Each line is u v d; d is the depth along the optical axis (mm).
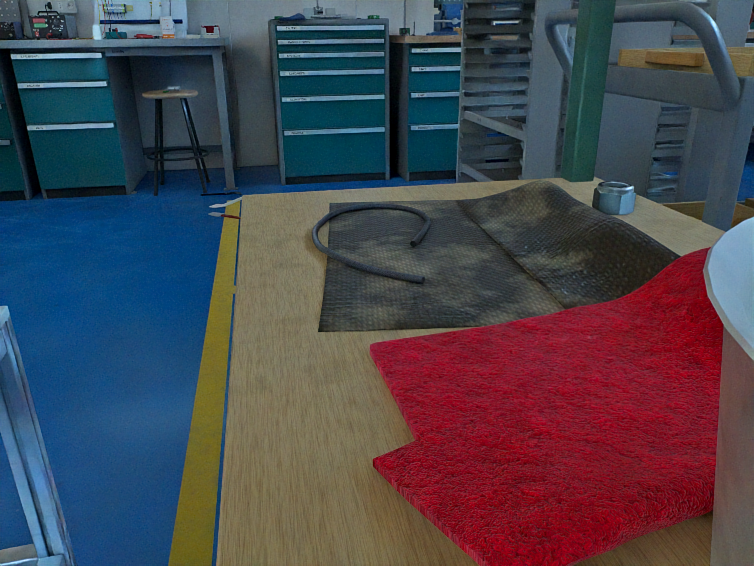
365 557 216
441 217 605
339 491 247
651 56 1099
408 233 558
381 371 328
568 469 239
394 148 4341
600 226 477
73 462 1421
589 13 673
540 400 291
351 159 4001
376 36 3746
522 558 198
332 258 498
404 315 397
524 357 338
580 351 341
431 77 3810
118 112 3664
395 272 452
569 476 234
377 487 249
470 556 204
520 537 205
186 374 1783
